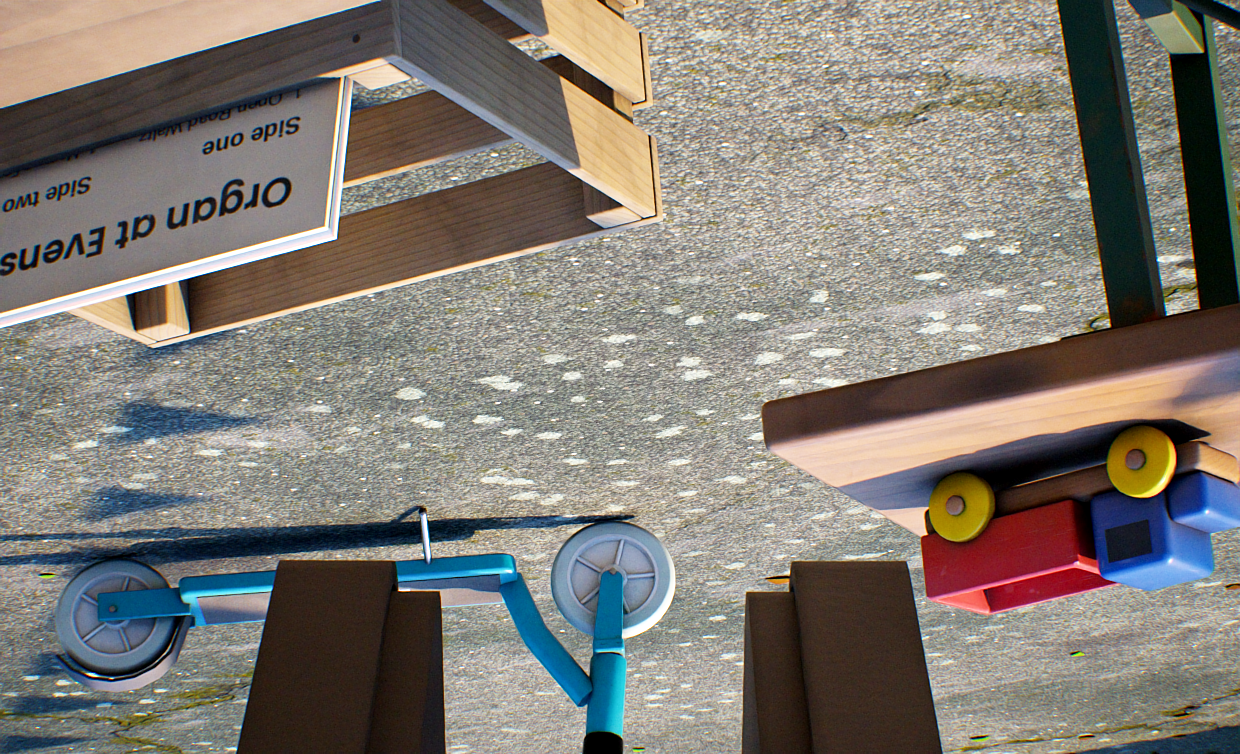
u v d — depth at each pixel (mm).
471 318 2855
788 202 2626
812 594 132
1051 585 1689
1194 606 4374
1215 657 4761
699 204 2613
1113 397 1550
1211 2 1686
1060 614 4343
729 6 2220
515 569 3545
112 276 1731
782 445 1592
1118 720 5227
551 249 2691
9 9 355
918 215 2684
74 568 3630
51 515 3395
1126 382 1526
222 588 3523
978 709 5004
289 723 122
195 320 2132
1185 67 1816
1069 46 1574
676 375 3081
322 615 130
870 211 2664
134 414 3056
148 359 2892
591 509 3559
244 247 1692
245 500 3400
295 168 1703
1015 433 1600
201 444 3177
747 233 2693
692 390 3136
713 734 5013
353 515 3499
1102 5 1569
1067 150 2558
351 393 3049
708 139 2470
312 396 3048
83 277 1742
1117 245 1551
